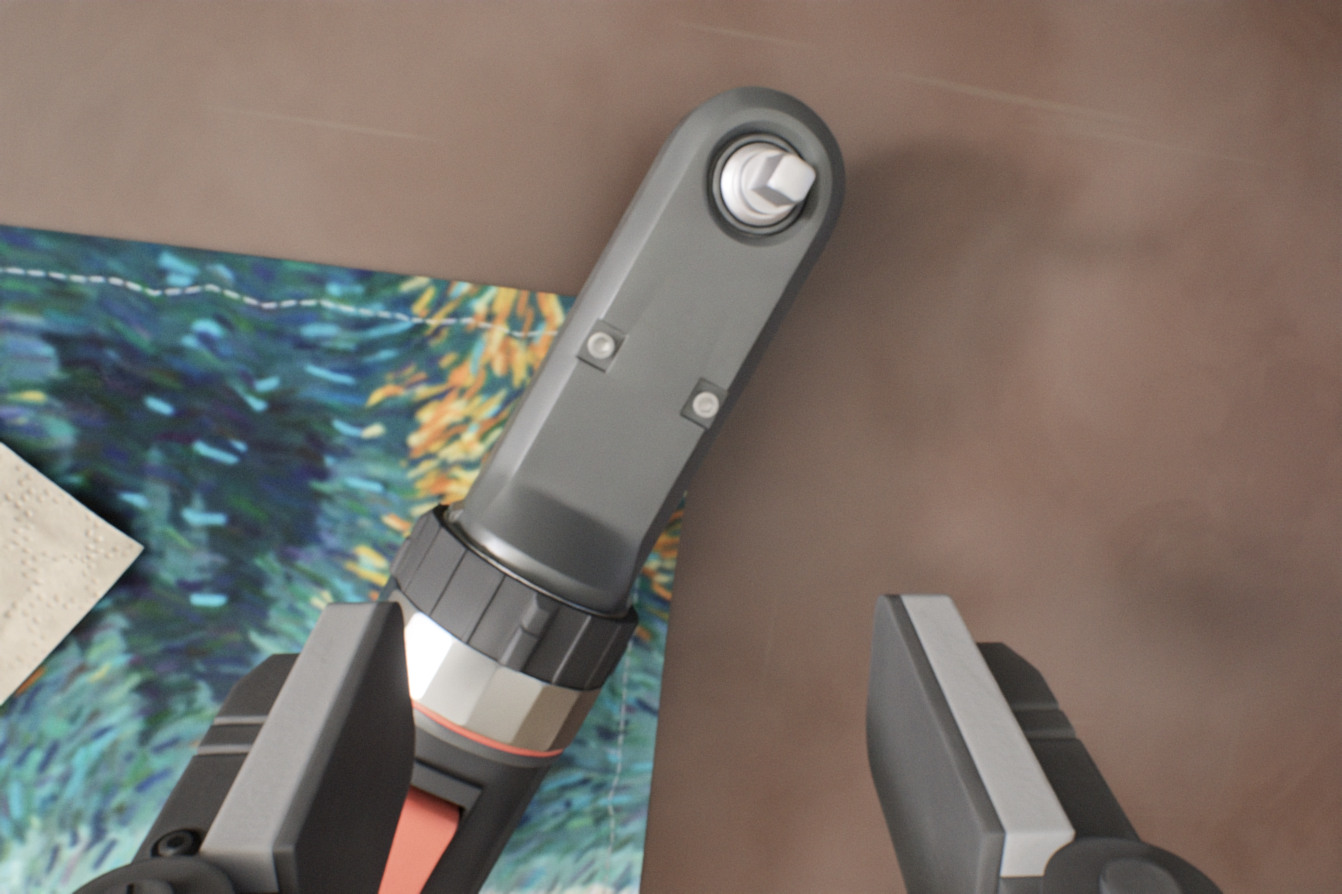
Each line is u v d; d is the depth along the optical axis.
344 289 0.172
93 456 0.168
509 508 0.154
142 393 0.168
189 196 0.166
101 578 0.168
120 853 0.178
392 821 0.107
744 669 0.198
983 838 0.078
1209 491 0.215
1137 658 0.217
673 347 0.158
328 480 0.176
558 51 0.175
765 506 0.195
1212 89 0.202
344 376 0.174
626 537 0.161
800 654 0.200
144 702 0.175
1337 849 0.235
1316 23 0.204
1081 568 0.211
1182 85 0.200
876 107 0.188
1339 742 0.231
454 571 0.150
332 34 0.167
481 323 0.178
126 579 0.172
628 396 0.158
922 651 0.100
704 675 0.197
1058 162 0.197
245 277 0.169
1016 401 0.202
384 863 0.103
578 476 0.158
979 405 0.201
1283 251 0.210
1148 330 0.206
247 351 0.171
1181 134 0.202
